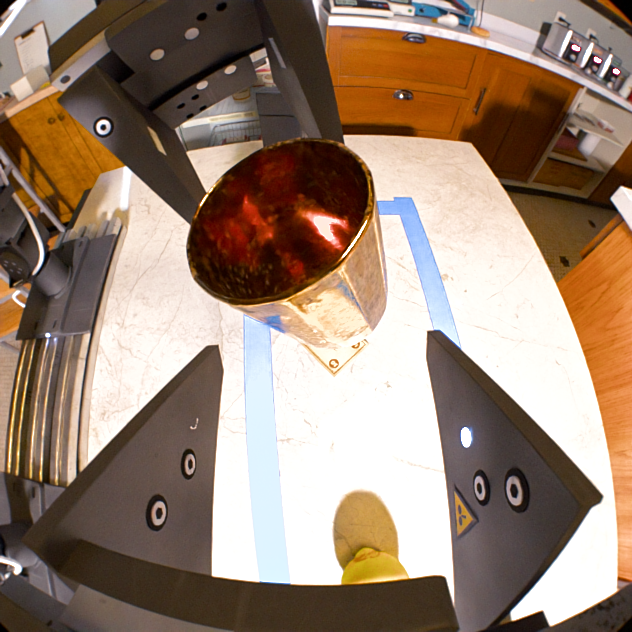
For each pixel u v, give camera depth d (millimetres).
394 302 422
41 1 493
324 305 99
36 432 297
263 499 311
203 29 72
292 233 162
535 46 918
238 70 106
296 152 113
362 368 381
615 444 354
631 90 801
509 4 755
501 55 793
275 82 123
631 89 739
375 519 299
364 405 360
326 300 96
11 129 769
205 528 68
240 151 588
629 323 342
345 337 141
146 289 435
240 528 294
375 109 1097
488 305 421
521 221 506
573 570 233
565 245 1433
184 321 410
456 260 457
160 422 58
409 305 420
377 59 878
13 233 243
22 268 274
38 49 685
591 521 263
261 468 327
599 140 1195
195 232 112
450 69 891
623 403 349
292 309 93
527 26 838
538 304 422
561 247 1423
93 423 341
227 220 128
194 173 132
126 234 489
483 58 812
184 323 409
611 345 386
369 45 824
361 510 305
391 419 352
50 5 536
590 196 1486
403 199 516
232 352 391
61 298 366
